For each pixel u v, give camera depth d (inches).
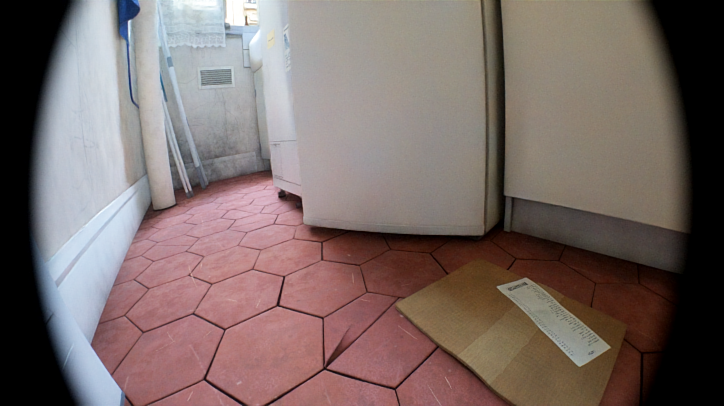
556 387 8.31
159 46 54.11
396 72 20.80
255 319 14.82
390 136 22.09
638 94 12.18
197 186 62.78
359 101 22.43
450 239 23.15
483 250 20.43
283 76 33.79
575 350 9.62
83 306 11.72
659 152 11.61
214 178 67.60
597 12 13.19
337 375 10.98
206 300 16.63
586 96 15.16
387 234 25.48
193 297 16.95
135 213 32.78
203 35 60.39
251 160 73.97
